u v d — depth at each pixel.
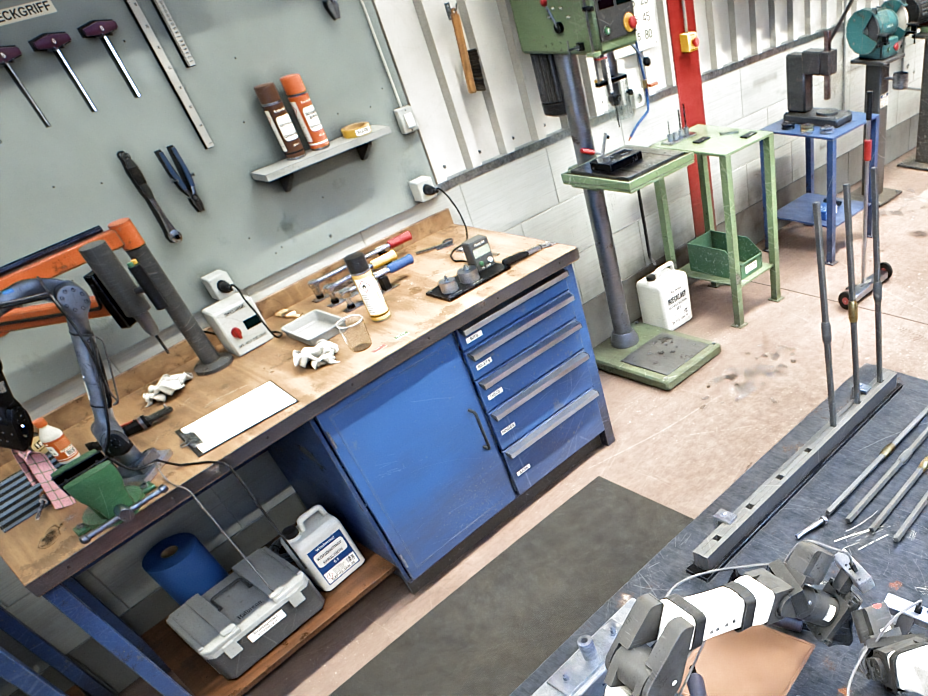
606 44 2.427
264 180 2.104
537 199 3.052
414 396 2.248
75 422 2.039
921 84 4.807
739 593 1.011
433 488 2.471
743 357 3.545
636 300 3.837
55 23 1.624
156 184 1.945
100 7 1.676
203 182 2.037
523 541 2.799
